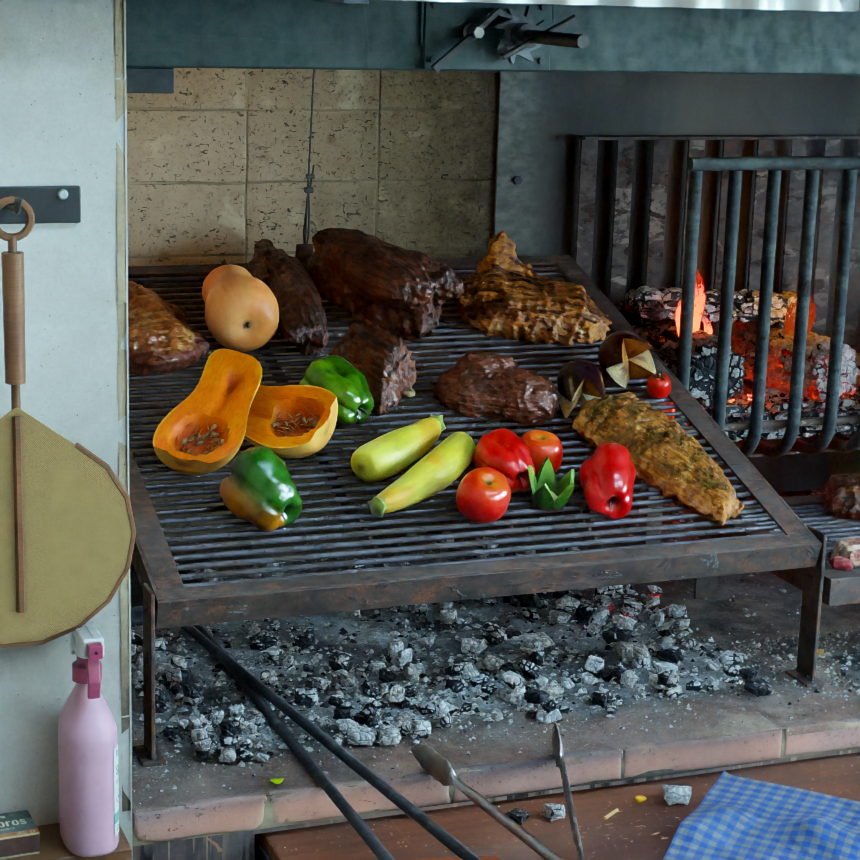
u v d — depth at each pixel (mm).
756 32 2452
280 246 3237
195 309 3003
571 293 3103
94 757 2078
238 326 2848
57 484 2046
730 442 2857
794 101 3516
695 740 2491
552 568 2497
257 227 3215
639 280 3488
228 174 3176
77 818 2096
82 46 2002
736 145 3463
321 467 2644
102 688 2178
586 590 3063
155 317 2834
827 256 3587
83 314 2069
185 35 2191
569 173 3388
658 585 3124
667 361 3239
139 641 2741
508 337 3055
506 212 3362
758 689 2632
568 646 2792
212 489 2554
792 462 3701
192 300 3021
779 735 2536
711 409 3245
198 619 2346
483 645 2764
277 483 2456
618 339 2947
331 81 3202
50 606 2076
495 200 3350
